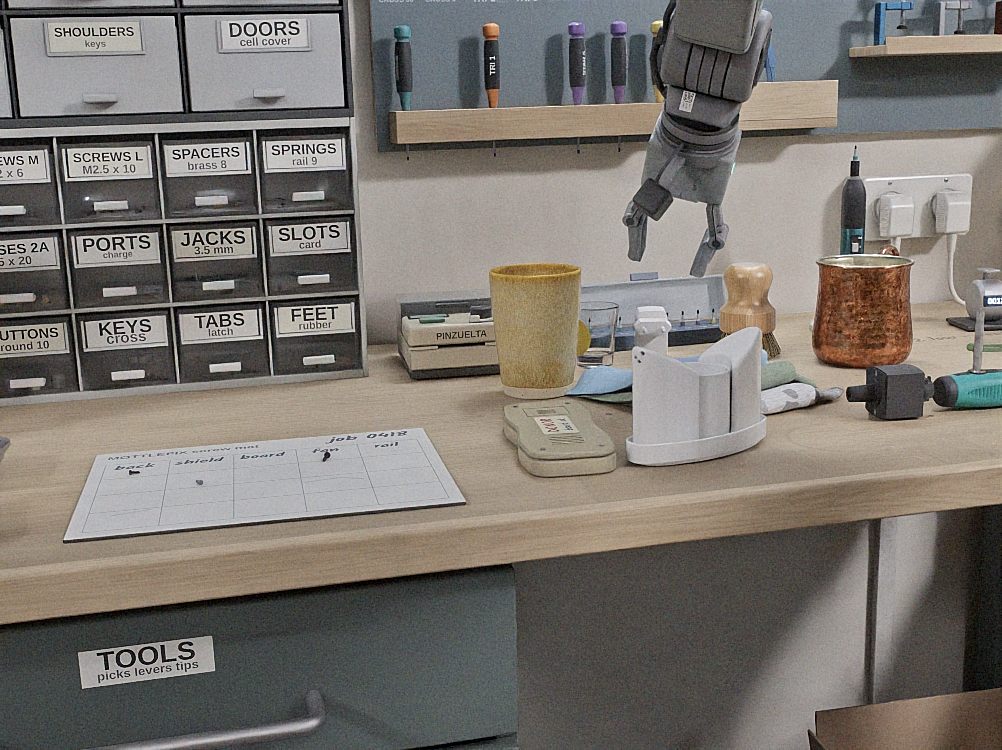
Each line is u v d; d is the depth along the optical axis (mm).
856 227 1279
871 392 960
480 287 1346
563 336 1048
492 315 1071
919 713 1419
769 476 831
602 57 1307
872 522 1532
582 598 1457
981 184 1469
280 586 735
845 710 1402
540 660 1461
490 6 1267
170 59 1067
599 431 891
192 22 1065
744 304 1189
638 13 1306
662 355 843
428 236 1320
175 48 1066
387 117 1265
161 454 918
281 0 1079
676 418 854
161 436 980
